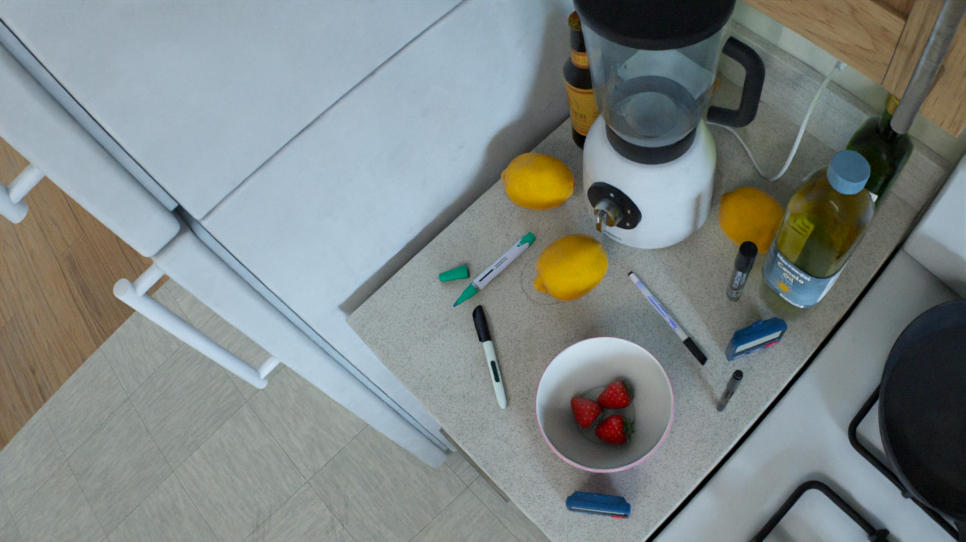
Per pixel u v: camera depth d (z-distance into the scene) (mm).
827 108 833
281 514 1738
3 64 413
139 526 1788
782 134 906
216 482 1807
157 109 540
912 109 327
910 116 332
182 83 542
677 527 740
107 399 1982
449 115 830
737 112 639
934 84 332
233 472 1811
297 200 738
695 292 836
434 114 809
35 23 412
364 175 792
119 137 529
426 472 1722
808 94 844
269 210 717
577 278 806
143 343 2042
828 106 828
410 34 695
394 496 1710
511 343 852
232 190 662
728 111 653
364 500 1718
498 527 1633
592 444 769
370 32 655
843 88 808
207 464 1834
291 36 592
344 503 1723
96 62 470
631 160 754
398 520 1682
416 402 1321
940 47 283
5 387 2081
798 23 407
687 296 835
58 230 2327
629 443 758
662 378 742
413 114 783
